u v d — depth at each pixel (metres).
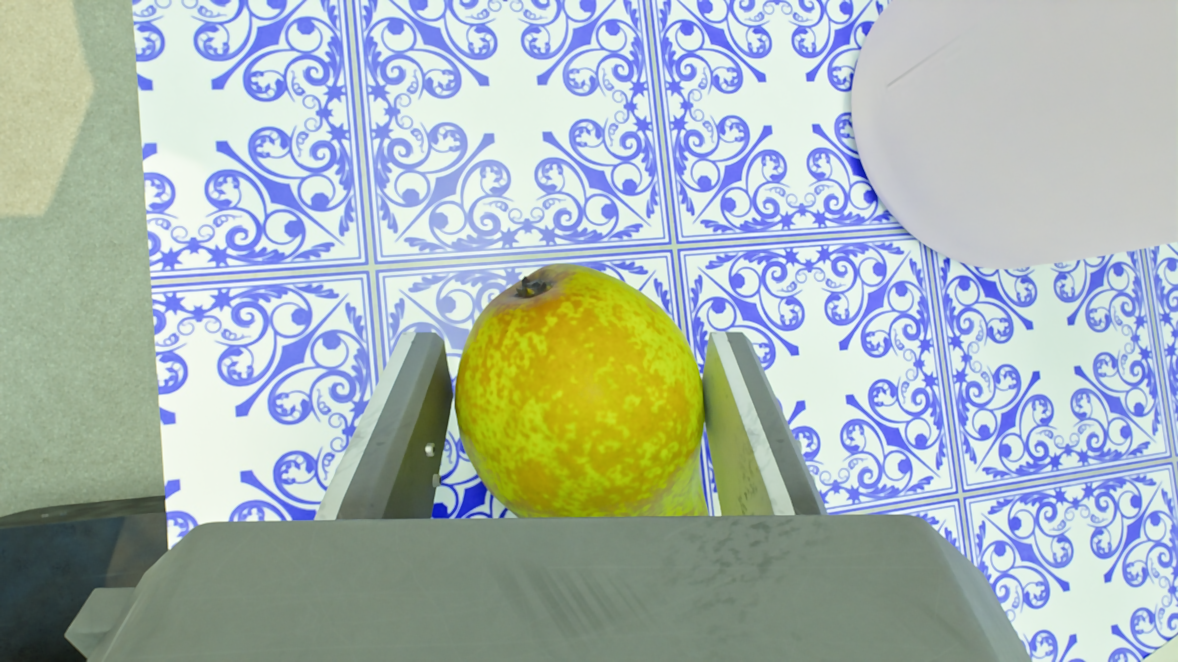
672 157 0.188
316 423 0.163
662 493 0.130
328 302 0.166
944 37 0.155
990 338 0.205
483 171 0.176
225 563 0.072
